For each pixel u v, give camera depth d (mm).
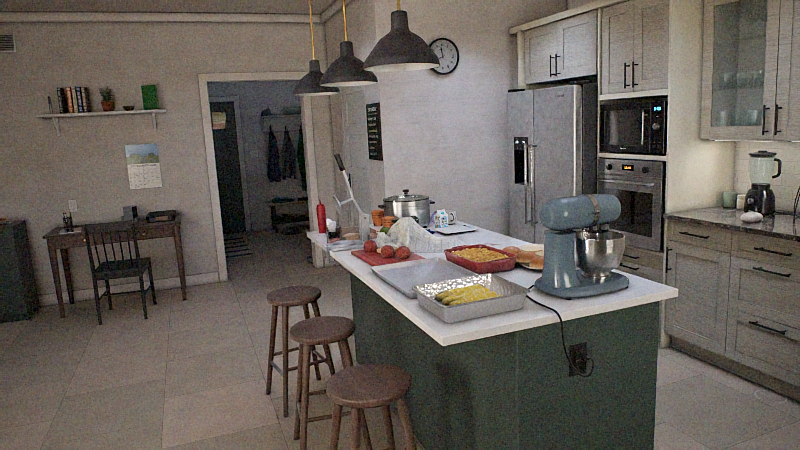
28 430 3030
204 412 3158
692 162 3558
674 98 3428
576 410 1919
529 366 1818
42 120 5156
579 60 4156
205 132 5681
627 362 1974
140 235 5126
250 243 7932
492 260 2328
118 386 3539
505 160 5099
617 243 2011
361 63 2417
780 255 2880
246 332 4403
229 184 8643
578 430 1936
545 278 2041
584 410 1933
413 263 2539
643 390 2024
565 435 1918
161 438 2900
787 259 2846
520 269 2392
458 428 2296
